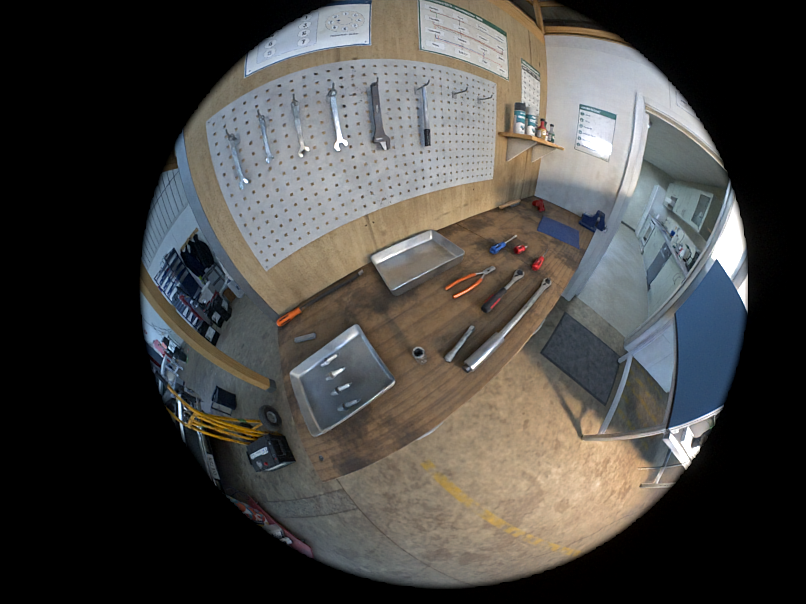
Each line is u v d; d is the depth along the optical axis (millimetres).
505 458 716
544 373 1124
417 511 428
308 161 316
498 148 765
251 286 366
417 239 763
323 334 476
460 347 439
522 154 912
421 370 409
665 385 537
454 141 582
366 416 318
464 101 456
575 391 962
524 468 631
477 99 471
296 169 304
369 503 427
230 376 812
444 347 452
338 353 422
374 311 540
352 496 442
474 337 469
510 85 472
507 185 1021
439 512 427
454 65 305
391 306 552
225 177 129
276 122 160
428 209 761
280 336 454
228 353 1017
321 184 391
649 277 1530
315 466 184
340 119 289
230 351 1051
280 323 468
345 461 221
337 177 414
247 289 354
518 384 1097
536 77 457
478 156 729
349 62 144
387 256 714
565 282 593
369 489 525
